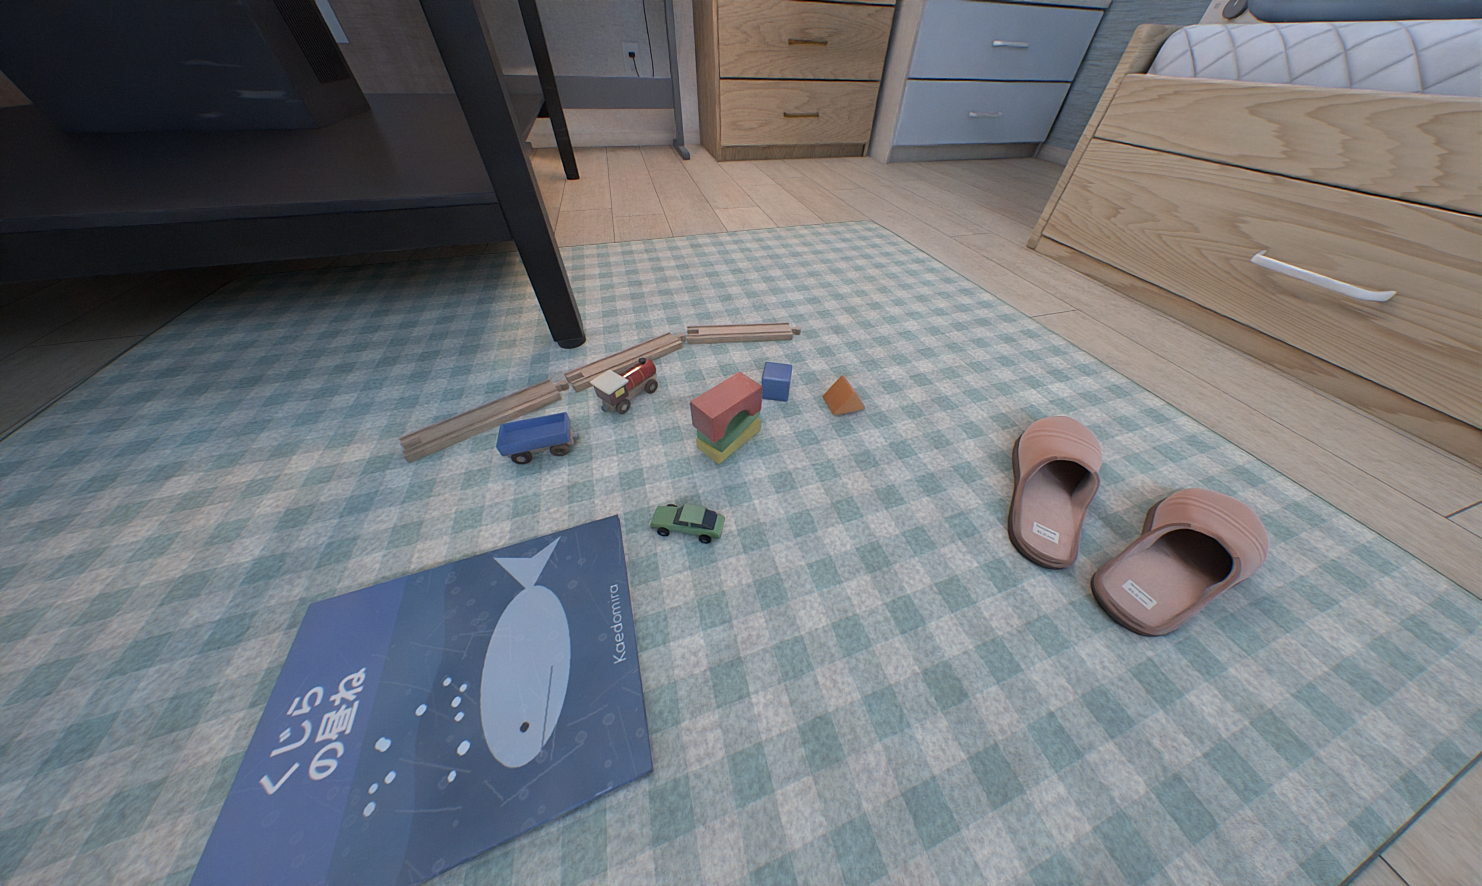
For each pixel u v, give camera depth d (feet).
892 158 5.651
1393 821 0.858
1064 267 3.065
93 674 0.977
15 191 1.358
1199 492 1.329
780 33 4.608
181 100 2.105
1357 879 0.801
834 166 5.399
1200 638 1.113
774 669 1.029
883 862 0.791
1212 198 2.238
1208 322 2.359
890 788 0.870
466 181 1.611
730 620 1.114
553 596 1.117
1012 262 3.108
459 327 2.170
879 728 0.946
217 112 2.170
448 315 2.258
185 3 1.919
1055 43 5.131
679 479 1.466
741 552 1.263
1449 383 1.663
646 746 0.886
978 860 0.796
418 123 2.570
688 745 0.914
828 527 1.338
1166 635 1.116
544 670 0.986
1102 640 1.102
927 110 5.231
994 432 1.694
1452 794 0.899
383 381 1.821
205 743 0.891
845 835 0.816
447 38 1.220
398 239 1.513
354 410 1.678
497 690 0.954
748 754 0.905
